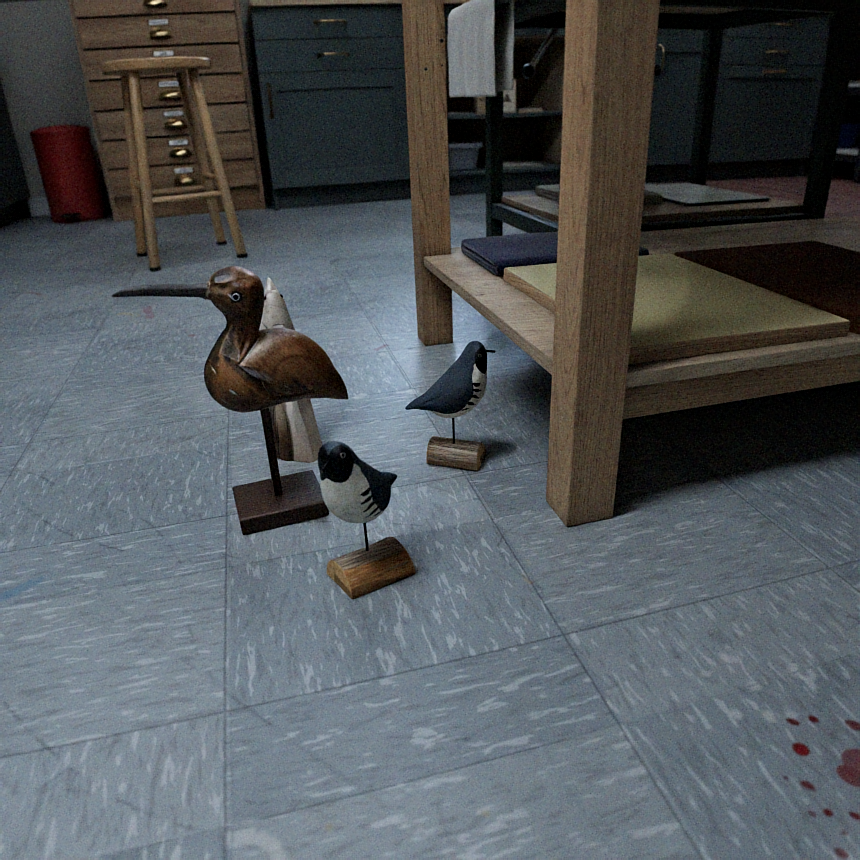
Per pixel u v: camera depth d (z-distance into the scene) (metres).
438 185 1.201
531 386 1.131
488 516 0.788
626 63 0.556
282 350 0.708
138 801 0.471
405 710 0.541
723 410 1.023
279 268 2.006
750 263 1.041
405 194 3.288
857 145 3.865
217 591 0.682
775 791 0.461
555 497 0.780
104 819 0.459
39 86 3.156
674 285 0.933
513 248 1.155
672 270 1.011
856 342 0.769
